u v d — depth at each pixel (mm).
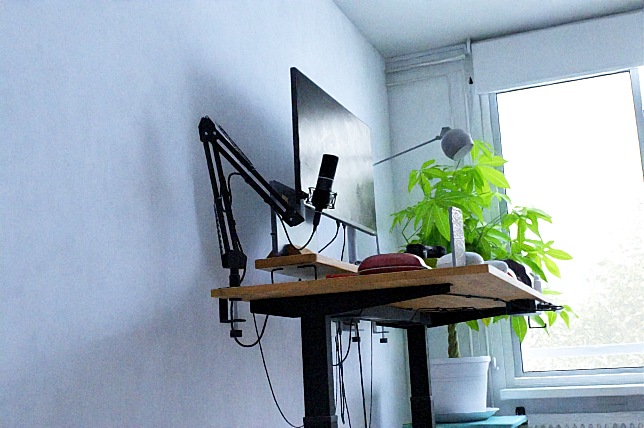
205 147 2064
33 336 1524
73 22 1752
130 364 1798
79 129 1727
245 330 2337
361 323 3306
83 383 1642
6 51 1546
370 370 3342
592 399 3499
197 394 2048
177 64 2151
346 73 3512
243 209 2417
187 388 2008
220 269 2239
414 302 2481
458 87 3967
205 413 2074
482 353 3710
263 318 2457
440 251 2499
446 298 2388
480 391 3261
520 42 3808
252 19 2643
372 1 3472
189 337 2045
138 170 1919
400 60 4102
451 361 3231
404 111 4055
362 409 3194
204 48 2305
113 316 1761
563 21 3777
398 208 3982
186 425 1983
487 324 3209
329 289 1942
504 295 2383
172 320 1980
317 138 2496
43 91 1633
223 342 2206
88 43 1793
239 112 2470
